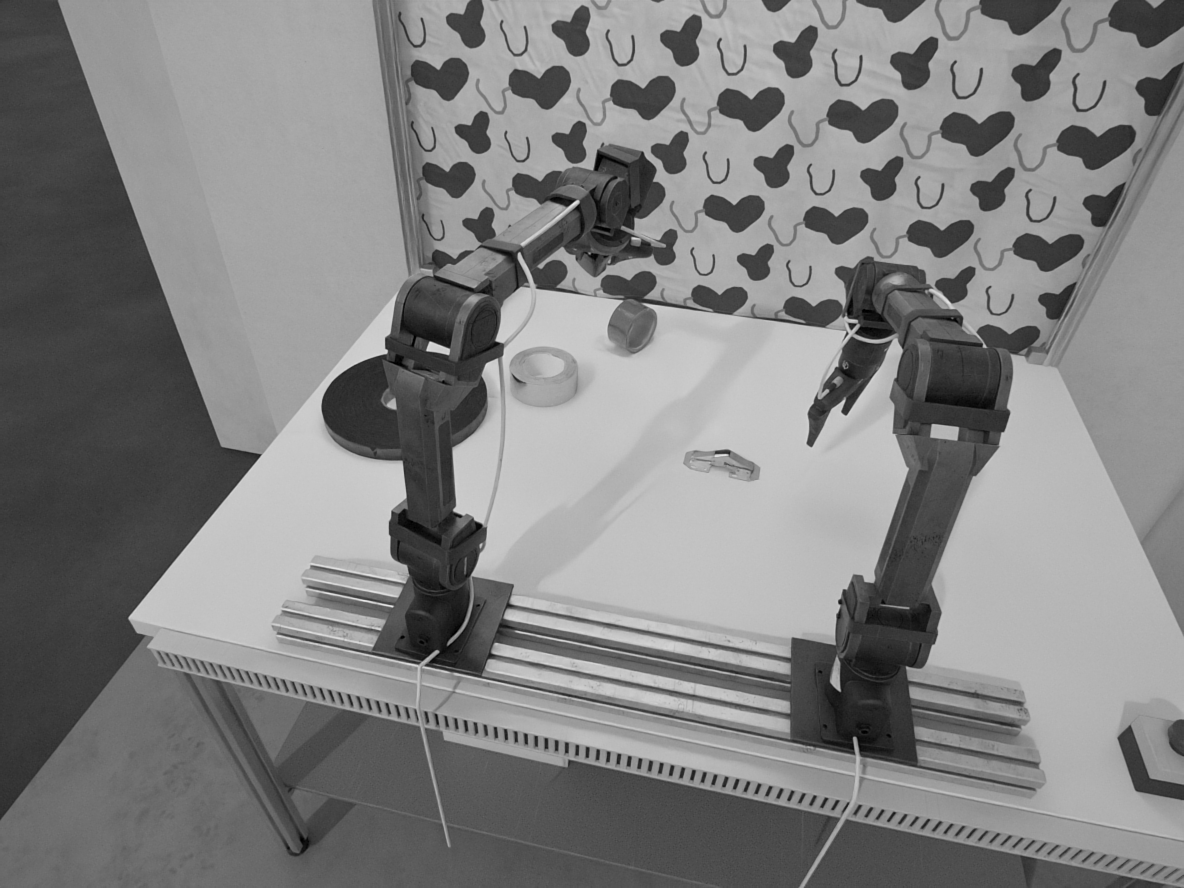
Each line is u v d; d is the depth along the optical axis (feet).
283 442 4.067
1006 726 2.865
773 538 3.652
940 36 3.979
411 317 2.289
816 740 2.694
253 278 6.375
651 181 3.100
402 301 2.288
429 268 5.456
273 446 4.039
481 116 4.784
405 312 2.294
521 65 4.517
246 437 7.713
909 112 4.236
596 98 4.549
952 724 2.922
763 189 4.682
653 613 3.286
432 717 2.942
